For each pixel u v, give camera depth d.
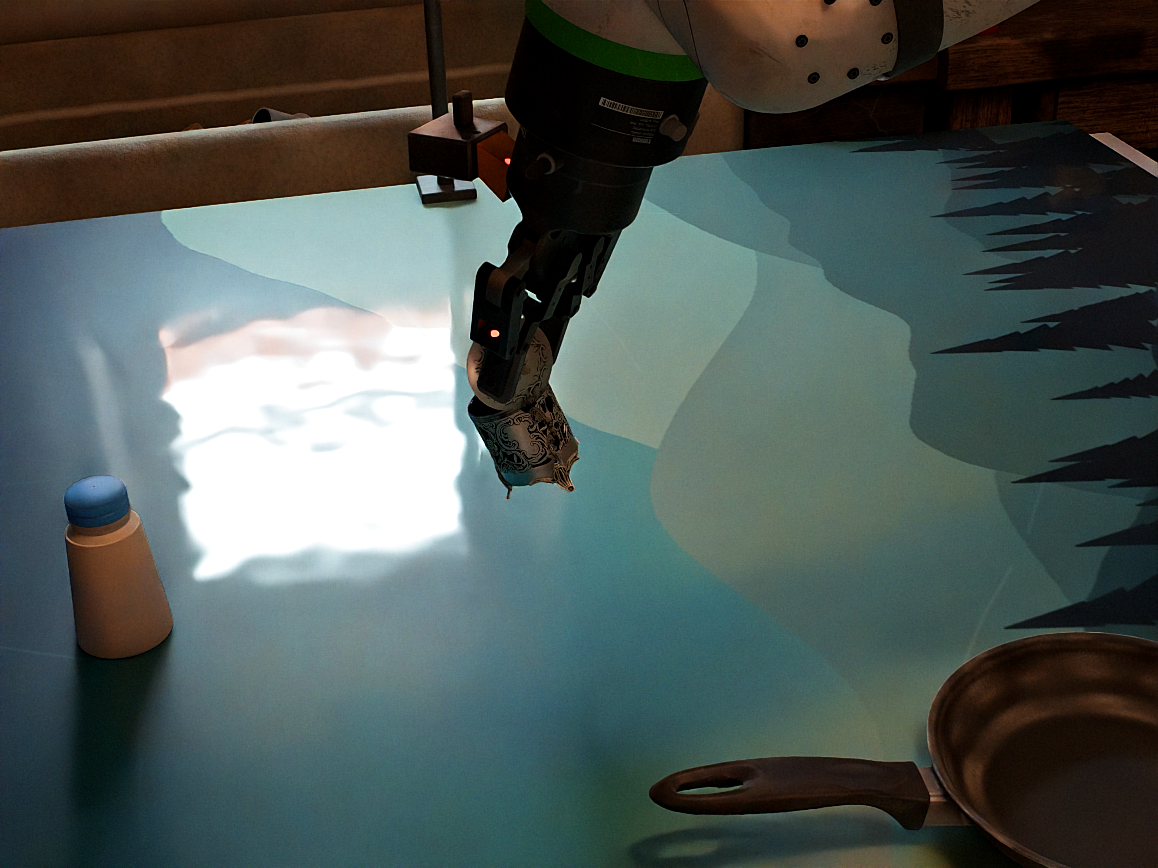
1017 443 1.169
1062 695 0.890
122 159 1.705
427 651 0.967
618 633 0.977
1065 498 1.098
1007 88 1.923
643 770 0.864
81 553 0.940
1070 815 0.813
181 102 2.179
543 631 0.982
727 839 0.814
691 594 1.012
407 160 1.776
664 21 0.659
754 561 1.043
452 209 1.645
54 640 0.989
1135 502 1.090
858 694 0.916
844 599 1.001
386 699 0.927
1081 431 1.182
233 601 1.022
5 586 1.046
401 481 1.151
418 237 1.578
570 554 1.058
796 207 1.616
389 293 1.456
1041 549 1.043
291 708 0.922
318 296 1.456
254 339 1.378
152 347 1.371
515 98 0.785
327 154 1.751
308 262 1.530
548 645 0.969
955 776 0.826
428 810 0.841
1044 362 1.286
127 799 0.856
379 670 0.952
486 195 1.679
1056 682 0.892
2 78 2.106
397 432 1.218
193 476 1.168
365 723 0.908
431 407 1.253
